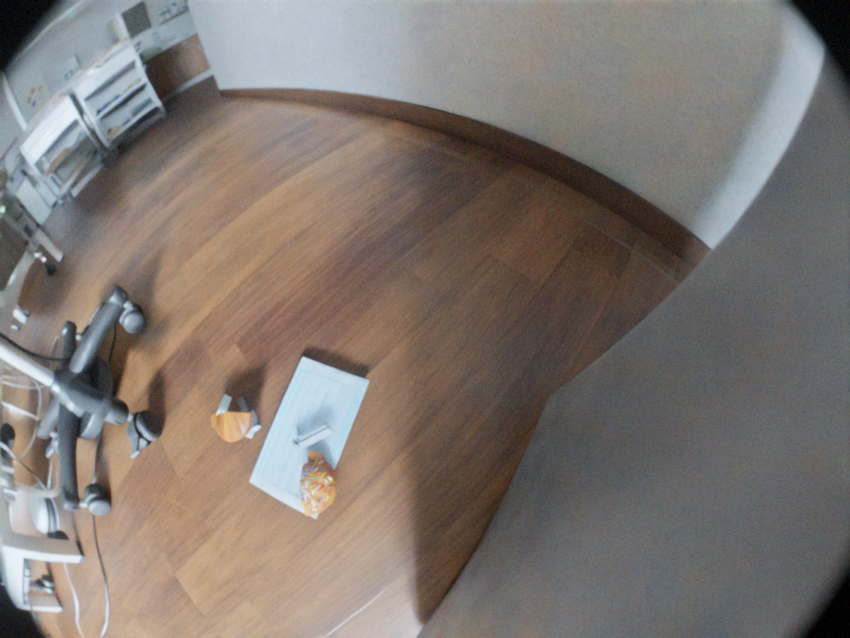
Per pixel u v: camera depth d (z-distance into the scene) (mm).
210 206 570
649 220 422
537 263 420
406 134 630
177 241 524
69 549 152
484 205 485
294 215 508
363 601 230
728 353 62
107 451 300
